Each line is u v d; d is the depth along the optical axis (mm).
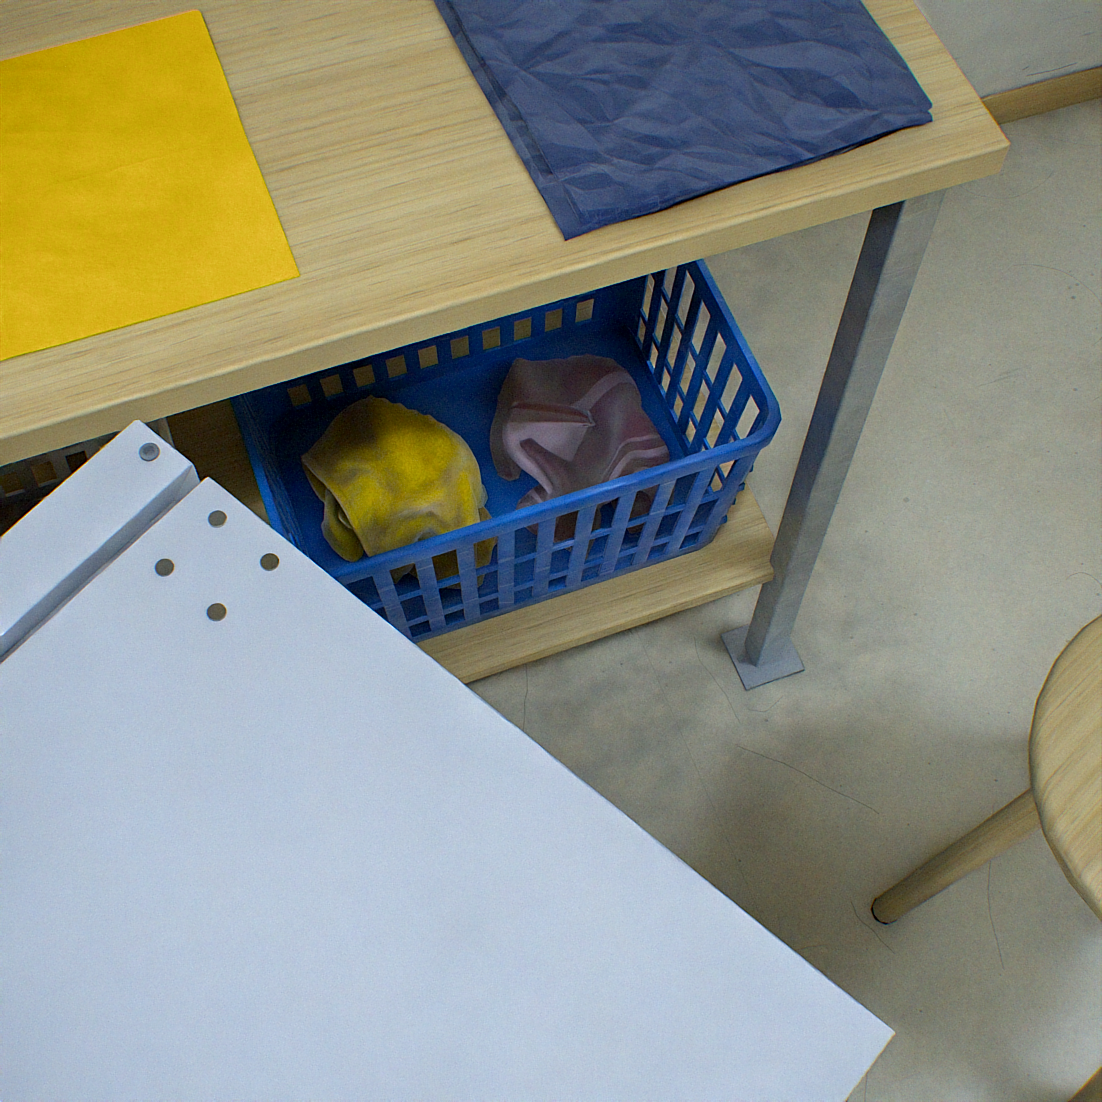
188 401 844
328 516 1439
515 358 1555
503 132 914
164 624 702
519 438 1448
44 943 633
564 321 1544
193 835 656
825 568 1680
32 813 659
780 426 1765
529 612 1431
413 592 1297
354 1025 620
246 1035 617
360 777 669
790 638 1641
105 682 688
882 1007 1462
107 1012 621
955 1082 1430
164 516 728
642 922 641
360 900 644
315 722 680
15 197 886
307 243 873
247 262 866
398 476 1427
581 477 1436
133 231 875
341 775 669
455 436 1447
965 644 1640
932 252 1885
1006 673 1625
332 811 662
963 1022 1456
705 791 1561
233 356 837
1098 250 1891
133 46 943
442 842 656
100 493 733
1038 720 1137
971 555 1690
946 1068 1436
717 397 1387
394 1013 622
